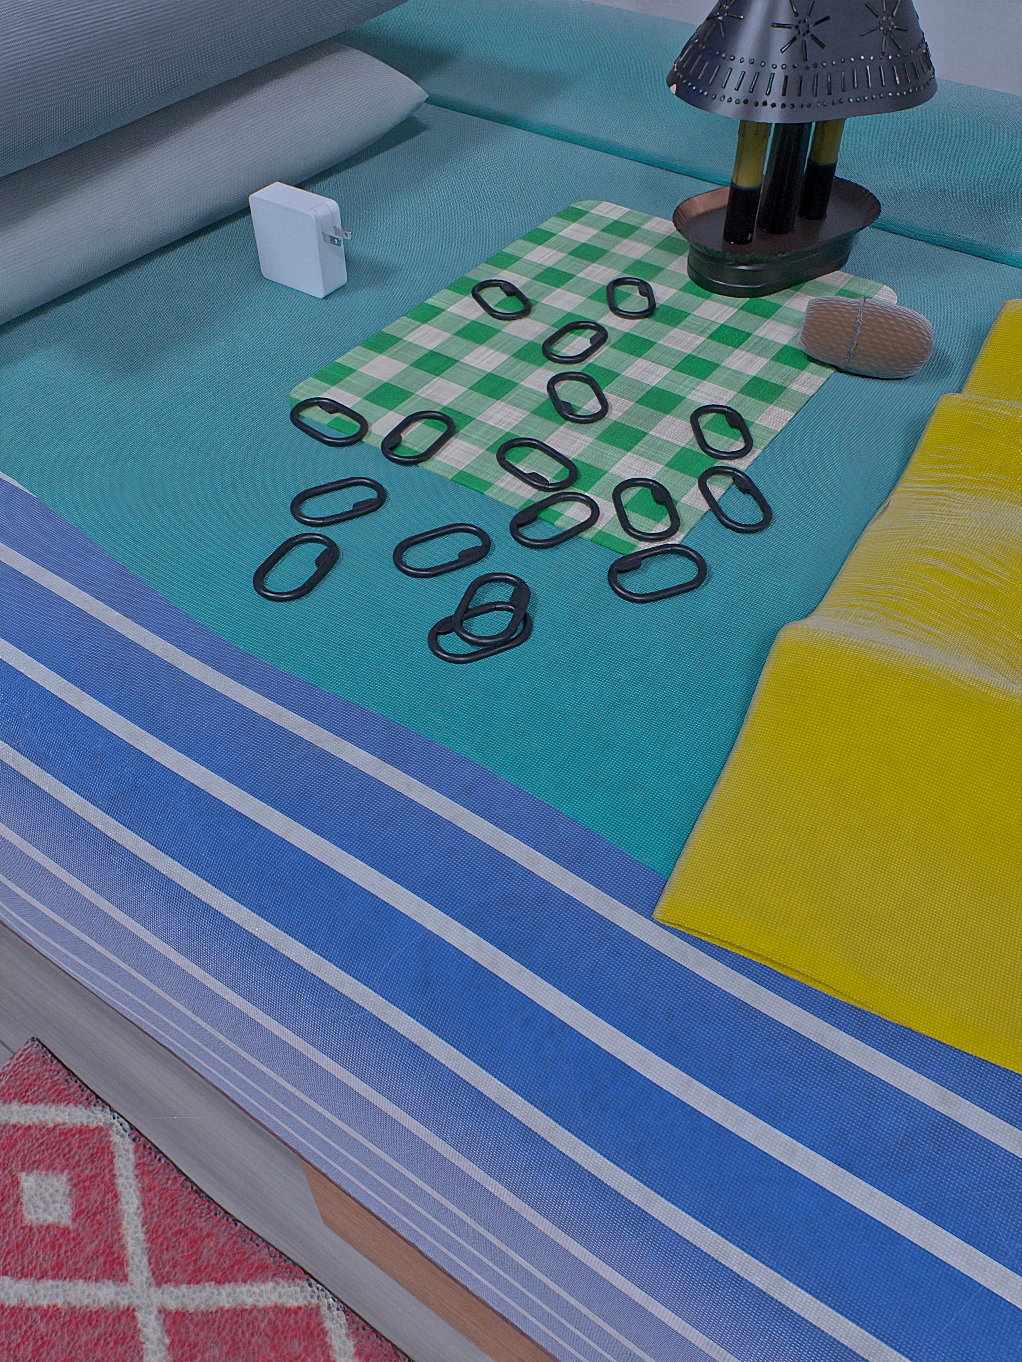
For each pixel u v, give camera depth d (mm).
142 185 827
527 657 589
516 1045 445
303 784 522
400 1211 593
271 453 712
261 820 510
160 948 547
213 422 736
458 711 562
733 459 706
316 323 825
